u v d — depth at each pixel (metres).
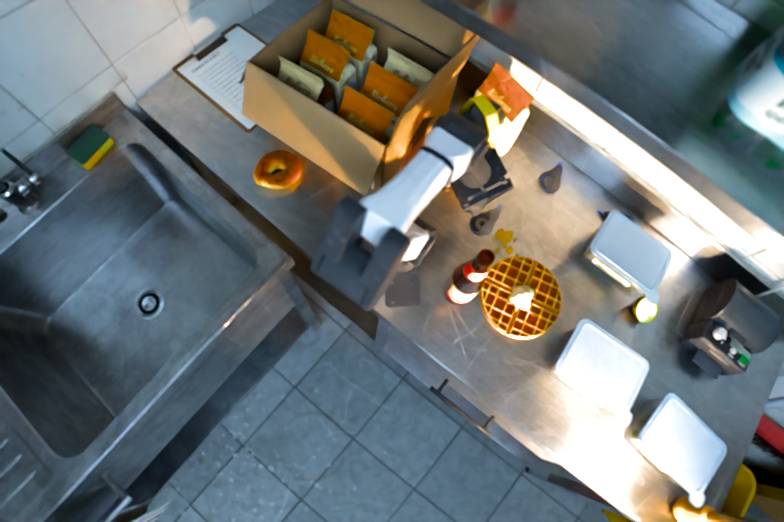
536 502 1.543
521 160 0.990
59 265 0.974
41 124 0.812
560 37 0.516
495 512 1.522
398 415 1.622
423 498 1.523
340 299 1.534
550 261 0.909
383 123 0.763
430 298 0.861
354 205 0.475
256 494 1.479
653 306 0.851
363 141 0.724
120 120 0.947
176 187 1.050
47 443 0.707
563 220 0.945
